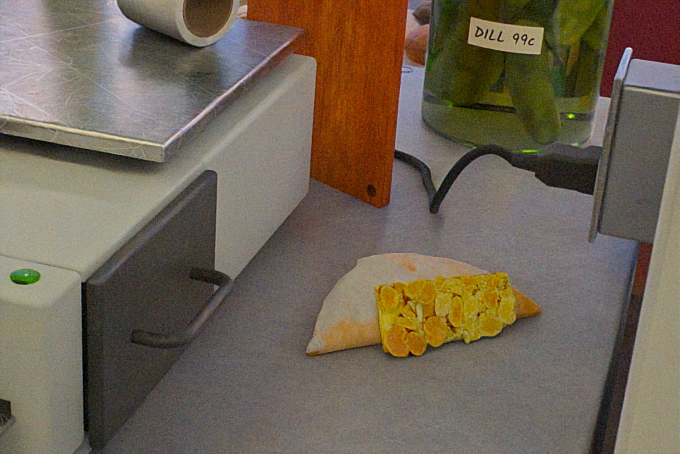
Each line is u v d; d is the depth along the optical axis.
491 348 0.817
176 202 0.697
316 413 0.738
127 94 0.759
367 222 0.970
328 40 0.982
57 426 0.617
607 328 0.850
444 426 0.736
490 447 0.720
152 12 0.834
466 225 0.977
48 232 0.646
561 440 0.731
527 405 0.761
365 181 0.995
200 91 0.772
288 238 0.937
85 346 0.720
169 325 0.710
